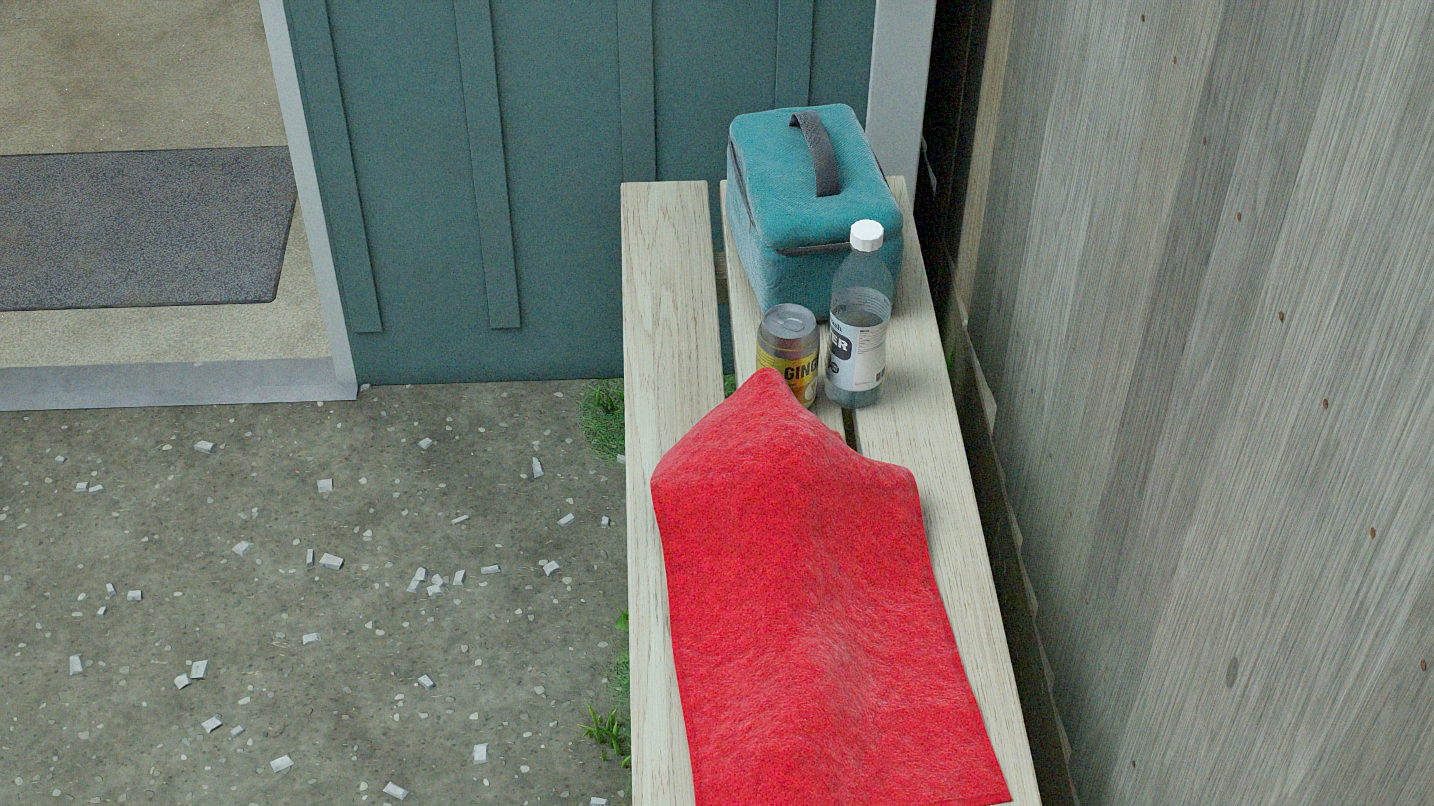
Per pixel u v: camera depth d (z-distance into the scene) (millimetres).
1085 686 1768
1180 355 1422
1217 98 1295
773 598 1559
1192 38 1355
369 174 2208
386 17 2043
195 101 2999
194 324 2566
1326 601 1112
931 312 1915
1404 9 976
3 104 2993
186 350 2524
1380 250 1016
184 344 2534
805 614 1551
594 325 2417
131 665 2108
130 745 2022
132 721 2047
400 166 2201
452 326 2404
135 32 3166
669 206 2053
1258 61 1216
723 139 2198
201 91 3022
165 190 2800
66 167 2847
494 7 2041
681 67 2116
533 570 2226
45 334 2548
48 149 2894
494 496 2321
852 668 1532
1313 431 1129
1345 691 1096
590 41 2082
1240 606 1279
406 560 2237
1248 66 1234
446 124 2159
